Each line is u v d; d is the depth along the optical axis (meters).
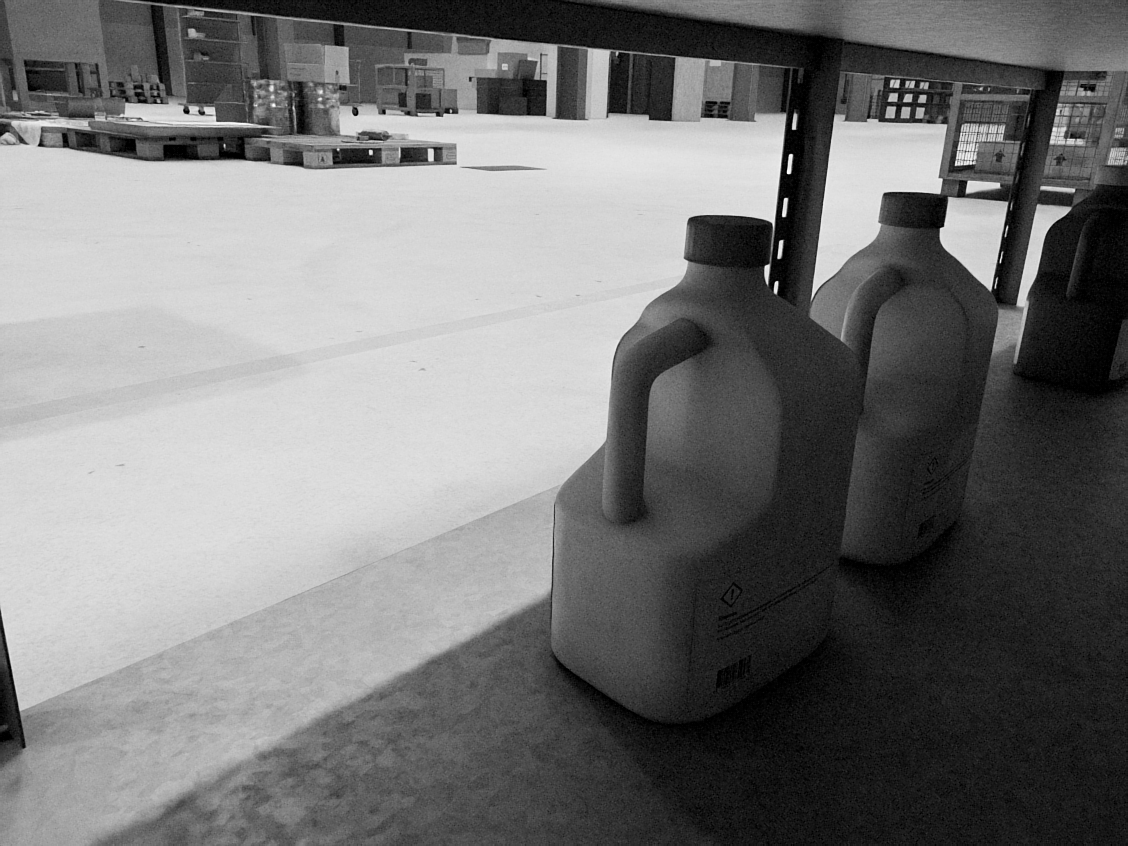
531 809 0.480
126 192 4.102
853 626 0.660
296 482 1.160
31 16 8.987
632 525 0.531
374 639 0.623
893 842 0.469
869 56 1.128
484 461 1.248
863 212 4.395
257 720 0.541
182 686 0.569
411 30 0.621
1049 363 1.266
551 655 0.612
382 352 1.752
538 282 2.470
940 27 0.843
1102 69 1.560
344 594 0.678
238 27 14.604
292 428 1.344
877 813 0.487
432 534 1.036
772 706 0.569
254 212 3.627
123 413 1.380
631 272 2.662
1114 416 1.144
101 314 1.958
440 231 3.319
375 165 5.980
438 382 1.583
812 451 0.544
